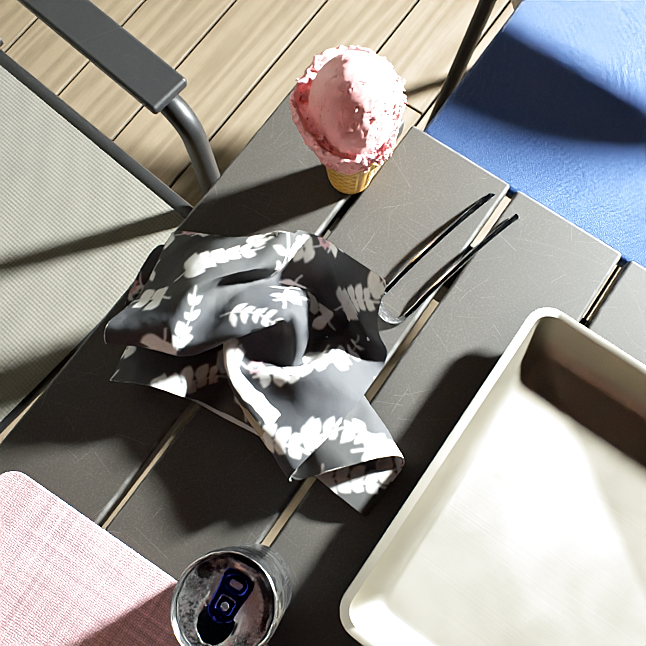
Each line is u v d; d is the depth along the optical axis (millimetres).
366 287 479
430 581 469
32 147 907
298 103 470
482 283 526
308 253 521
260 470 491
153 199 864
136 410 504
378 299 472
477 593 467
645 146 851
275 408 474
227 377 478
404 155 555
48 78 1412
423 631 461
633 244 817
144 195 867
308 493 487
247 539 479
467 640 459
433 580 469
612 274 1313
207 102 1392
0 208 887
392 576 469
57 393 508
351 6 1448
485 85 877
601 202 832
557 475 487
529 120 863
